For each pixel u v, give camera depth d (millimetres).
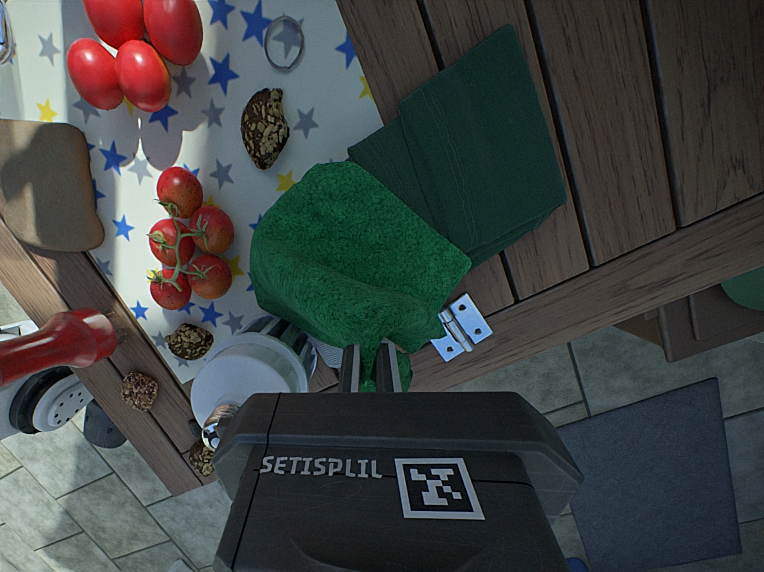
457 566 68
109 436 968
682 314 581
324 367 364
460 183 258
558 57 238
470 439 92
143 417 432
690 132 243
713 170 249
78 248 340
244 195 307
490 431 93
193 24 234
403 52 250
